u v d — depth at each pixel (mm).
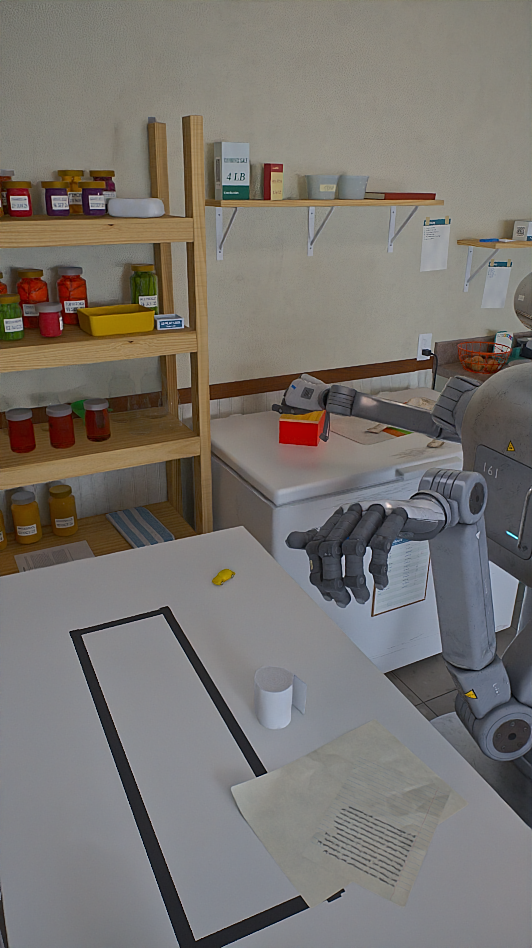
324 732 1144
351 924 847
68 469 2021
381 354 2863
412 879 901
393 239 2659
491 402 1307
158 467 2573
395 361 2898
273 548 2000
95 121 2048
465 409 1423
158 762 1082
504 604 2621
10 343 1874
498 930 840
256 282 2482
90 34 1959
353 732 1143
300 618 1443
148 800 1015
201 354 2081
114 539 2337
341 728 1153
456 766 1079
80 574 1596
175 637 1379
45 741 1120
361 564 823
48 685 1245
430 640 2489
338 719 1172
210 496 2284
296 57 2253
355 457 2150
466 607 1046
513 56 2632
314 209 2478
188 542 1742
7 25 1860
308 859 928
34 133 1985
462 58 2534
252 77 2211
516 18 2577
